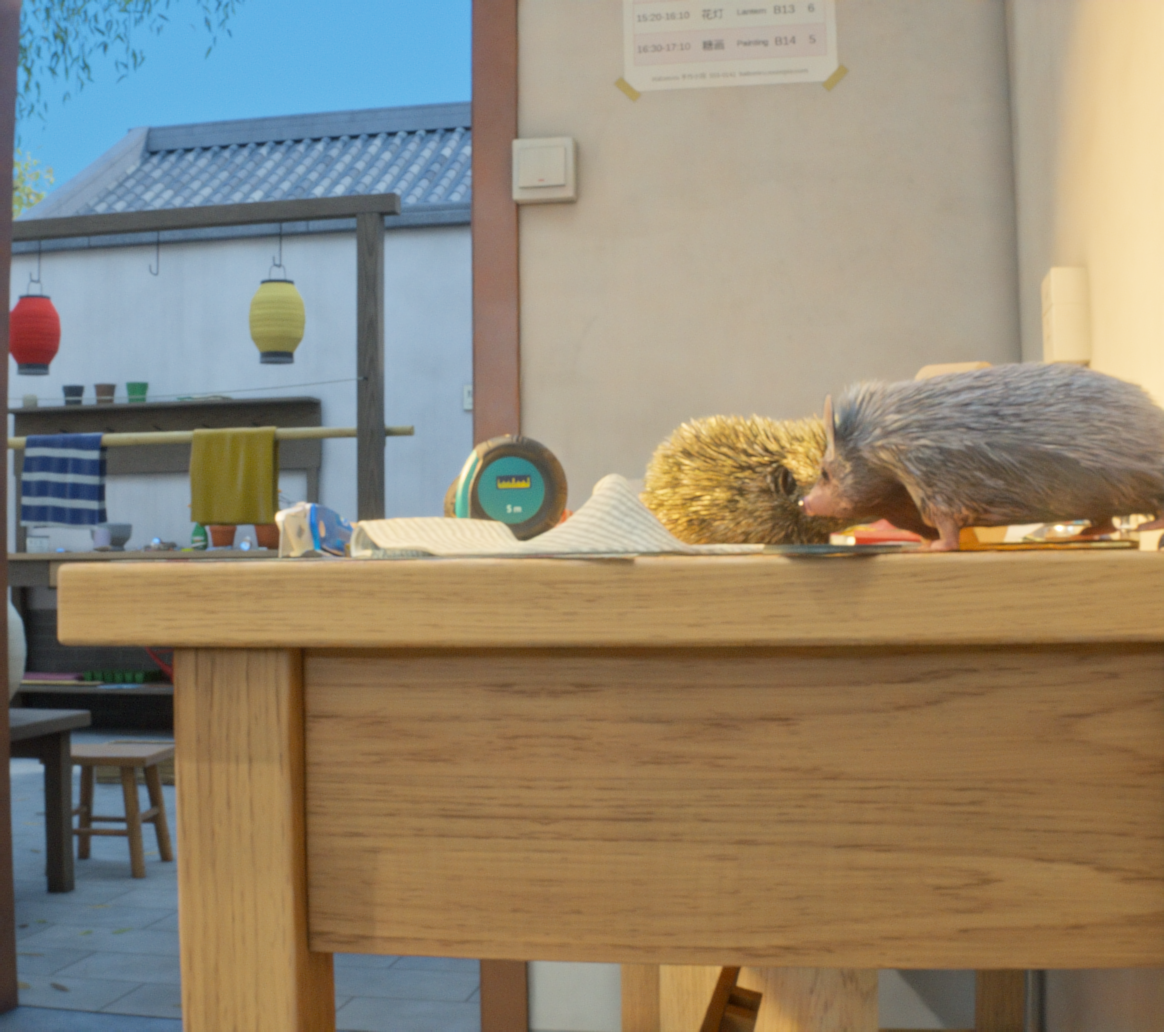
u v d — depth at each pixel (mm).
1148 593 613
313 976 716
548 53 2235
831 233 2158
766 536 949
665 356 2190
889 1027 2103
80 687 6983
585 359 2209
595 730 691
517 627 656
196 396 7391
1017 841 659
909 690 669
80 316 7651
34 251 7652
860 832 670
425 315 7346
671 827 684
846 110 2160
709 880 680
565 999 2181
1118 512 656
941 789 665
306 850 712
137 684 7165
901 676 670
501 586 658
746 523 943
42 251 7659
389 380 7364
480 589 659
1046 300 1502
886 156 2148
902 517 685
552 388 2216
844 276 2152
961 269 2126
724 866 679
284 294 5438
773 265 2170
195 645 682
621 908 686
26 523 5703
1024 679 661
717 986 929
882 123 2151
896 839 667
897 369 2136
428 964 2976
